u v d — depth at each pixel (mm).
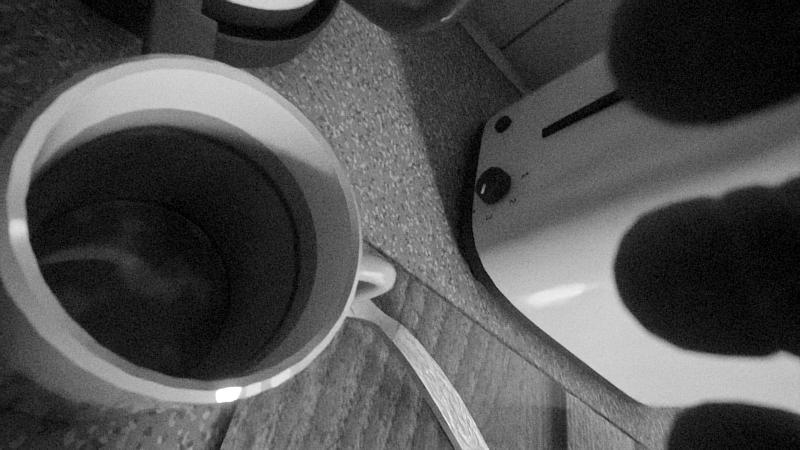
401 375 249
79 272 166
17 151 89
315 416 210
